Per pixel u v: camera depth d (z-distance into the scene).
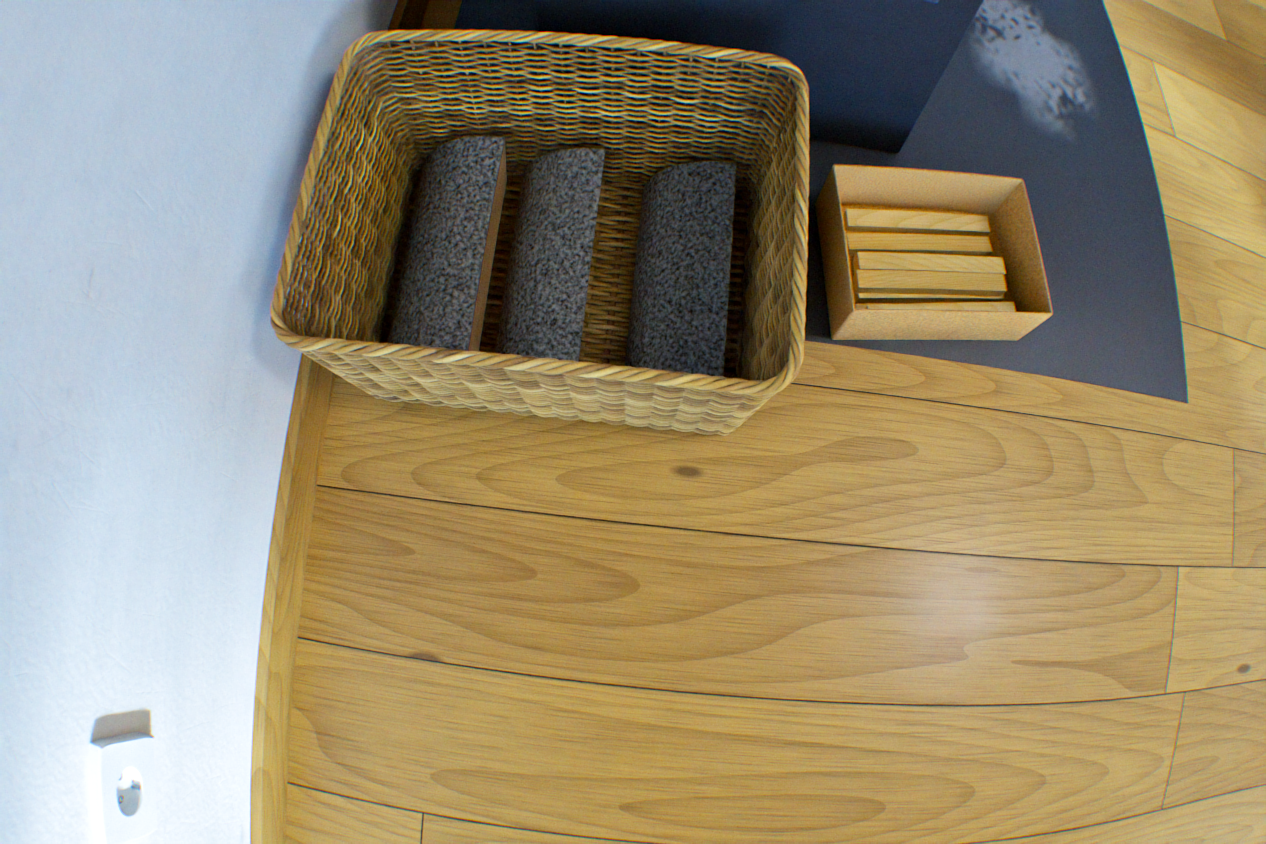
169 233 0.497
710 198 0.775
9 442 0.344
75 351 0.405
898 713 0.769
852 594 0.793
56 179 0.352
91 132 0.375
